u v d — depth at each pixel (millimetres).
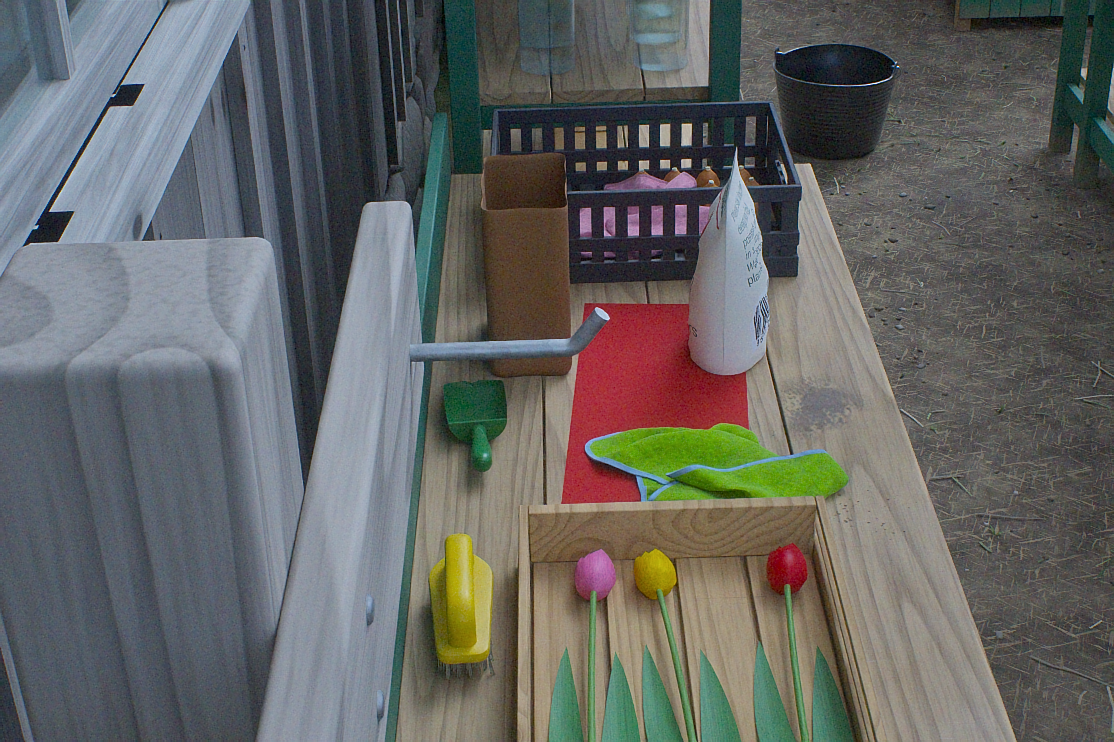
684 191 2147
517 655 1464
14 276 492
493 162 2034
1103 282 3922
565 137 2421
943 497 3191
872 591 1636
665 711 1483
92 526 470
